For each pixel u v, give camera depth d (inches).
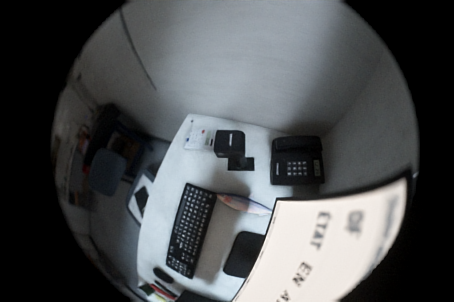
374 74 3.36
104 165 15.67
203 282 8.68
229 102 18.15
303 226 4.57
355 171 7.90
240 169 16.93
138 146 44.54
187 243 11.68
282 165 15.80
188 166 17.68
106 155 16.05
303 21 4.11
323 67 7.65
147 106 25.98
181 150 19.01
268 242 7.40
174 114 26.51
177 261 10.04
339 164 11.40
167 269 9.29
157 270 8.14
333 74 7.62
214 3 4.12
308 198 5.40
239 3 4.05
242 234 12.58
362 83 5.77
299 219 5.26
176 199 15.38
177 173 17.22
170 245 11.53
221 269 10.25
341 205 2.78
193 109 22.60
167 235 12.64
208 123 21.15
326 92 10.15
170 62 12.27
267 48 8.51
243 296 3.92
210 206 14.20
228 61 11.30
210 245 12.25
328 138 15.59
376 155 4.92
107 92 21.73
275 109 16.43
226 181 16.42
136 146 43.72
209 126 20.83
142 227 12.77
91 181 11.31
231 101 17.82
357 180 7.19
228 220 13.95
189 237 12.14
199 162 17.89
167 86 17.44
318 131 16.76
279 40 7.19
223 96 17.23
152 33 6.84
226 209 14.66
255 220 13.75
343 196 2.90
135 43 7.56
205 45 9.54
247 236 12.41
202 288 7.86
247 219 13.89
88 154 15.05
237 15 5.52
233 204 13.60
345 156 10.39
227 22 6.46
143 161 50.44
